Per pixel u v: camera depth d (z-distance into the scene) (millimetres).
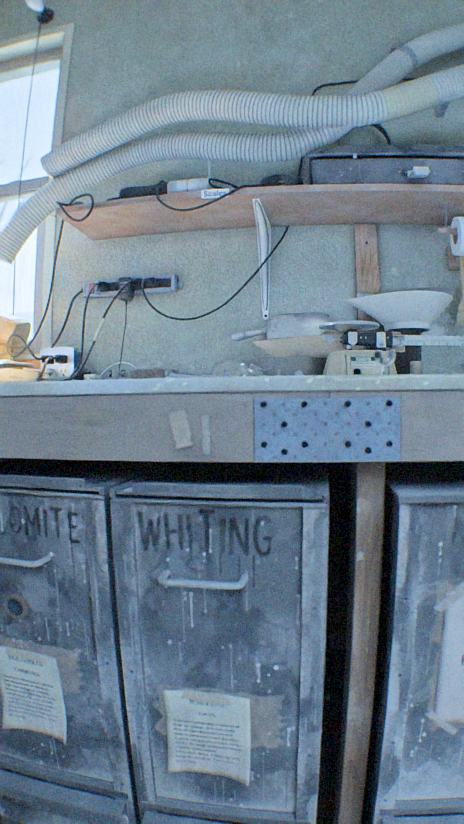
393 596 601
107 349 1487
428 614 589
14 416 655
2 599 668
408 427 589
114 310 1481
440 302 1171
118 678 632
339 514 1319
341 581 1323
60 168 1336
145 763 618
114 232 1408
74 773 662
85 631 645
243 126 1414
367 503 636
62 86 1485
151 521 609
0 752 686
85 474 752
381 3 1340
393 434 590
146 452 632
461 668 583
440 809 583
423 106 1061
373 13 1346
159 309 1463
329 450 601
